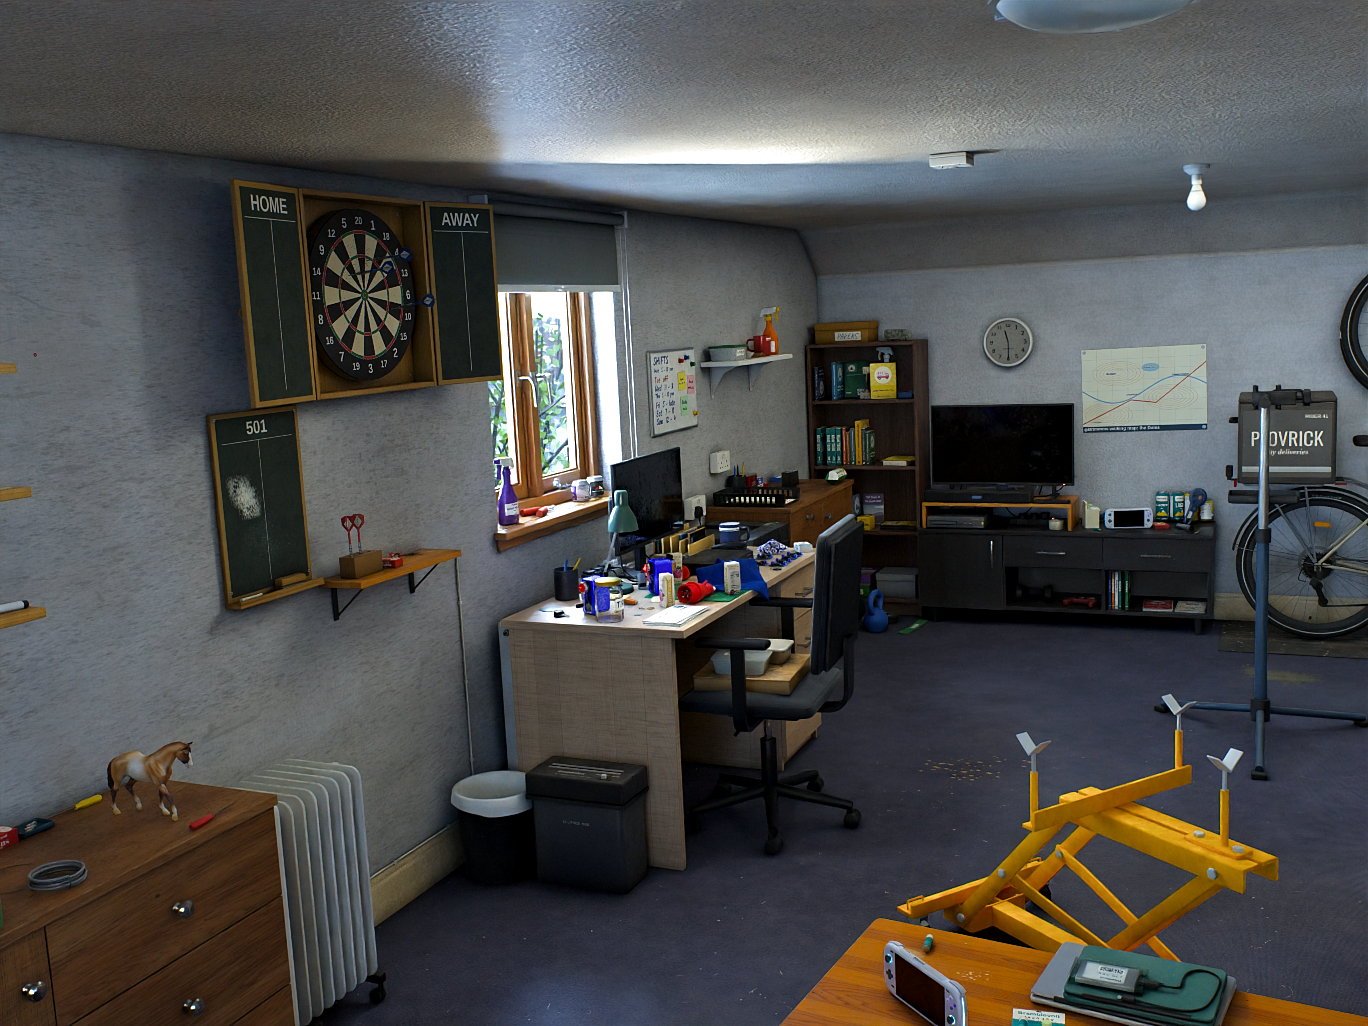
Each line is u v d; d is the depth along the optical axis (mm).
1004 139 3394
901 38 2044
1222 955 3234
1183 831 2831
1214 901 3521
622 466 4354
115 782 2592
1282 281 6194
